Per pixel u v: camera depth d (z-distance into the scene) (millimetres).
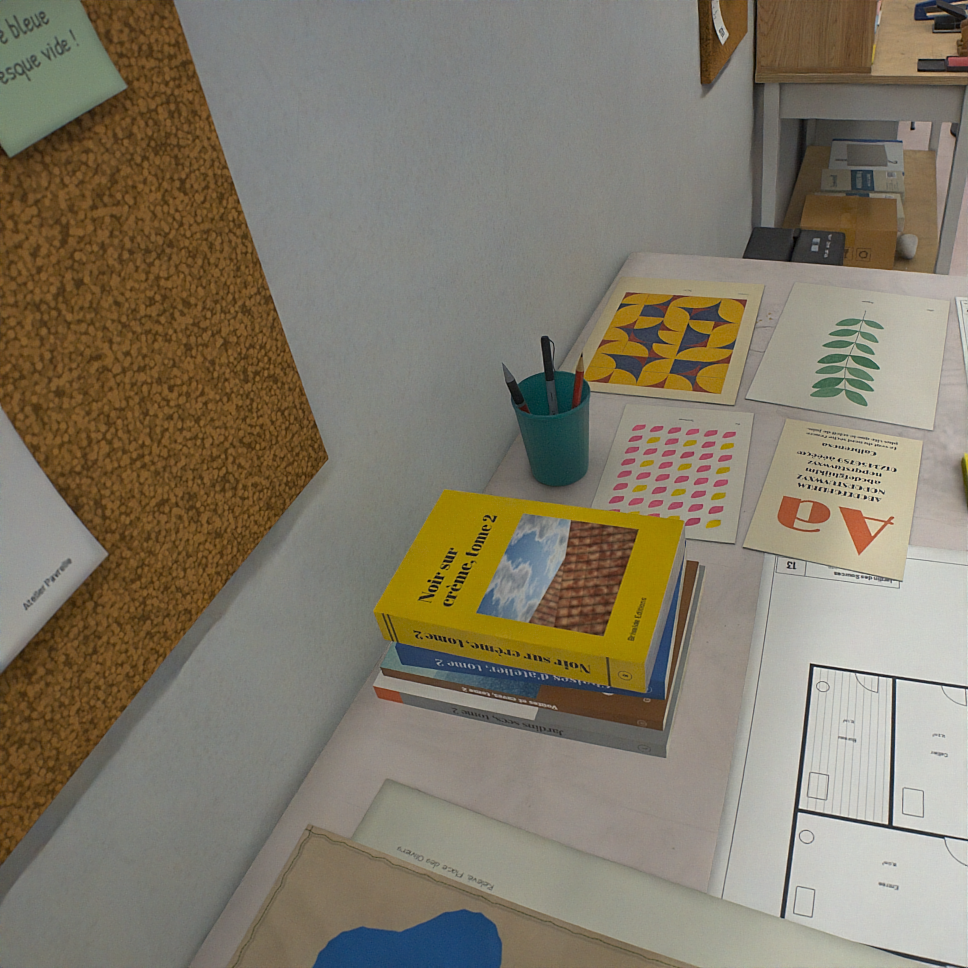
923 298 1037
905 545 726
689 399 946
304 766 663
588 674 601
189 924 551
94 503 406
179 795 527
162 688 500
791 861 533
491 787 617
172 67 401
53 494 379
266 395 519
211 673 542
